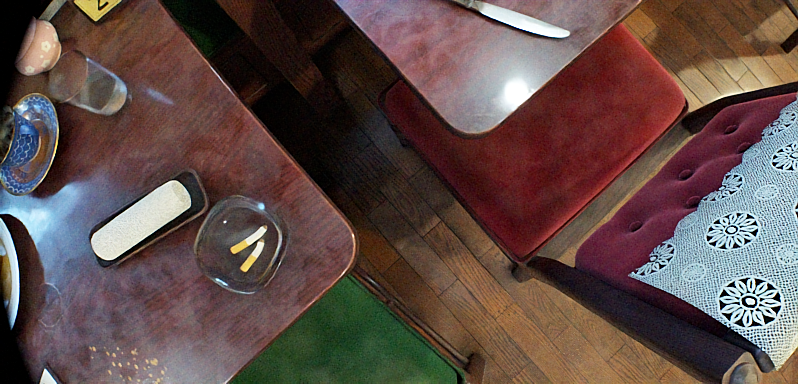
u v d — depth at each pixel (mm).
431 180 1105
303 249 448
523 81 473
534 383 1050
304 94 928
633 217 555
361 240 1085
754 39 1169
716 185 455
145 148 458
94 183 453
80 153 456
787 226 333
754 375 276
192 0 718
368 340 666
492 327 1065
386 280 1075
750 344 292
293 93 1127
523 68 474
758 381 286
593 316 1071
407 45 476
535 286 1078
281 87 1122
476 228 1093
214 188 454
